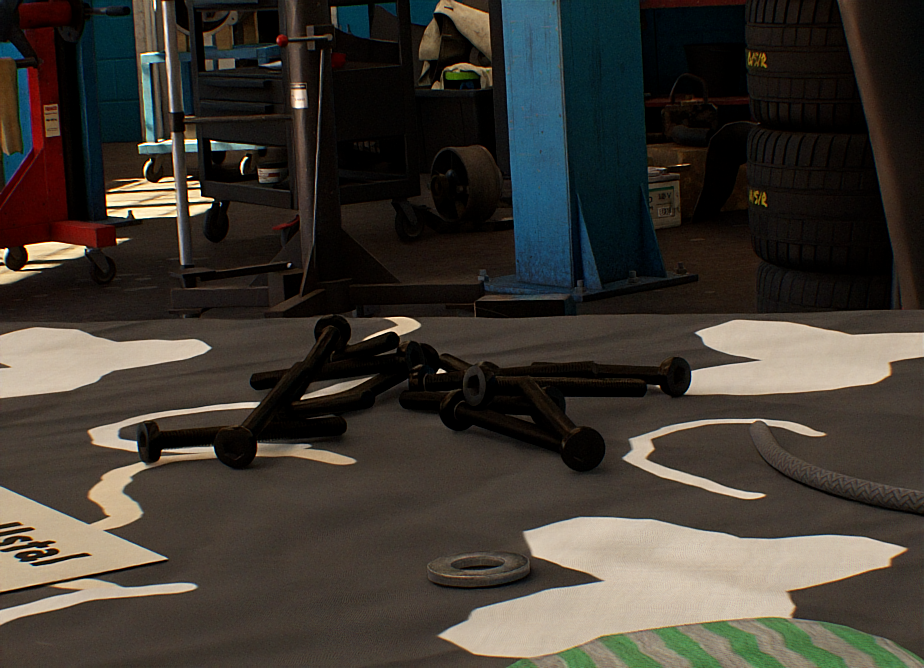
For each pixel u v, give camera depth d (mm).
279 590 376
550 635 344
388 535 407
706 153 7945
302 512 427
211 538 412
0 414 534
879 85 2157
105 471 470
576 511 416
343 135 7745
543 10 6542
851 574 366
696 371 539
